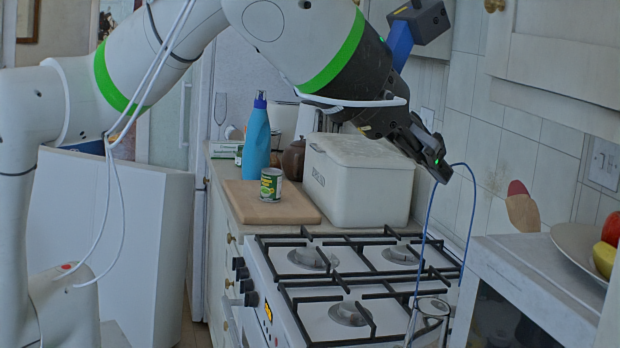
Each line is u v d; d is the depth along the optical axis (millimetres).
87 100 752
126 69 727
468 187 1454
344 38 526
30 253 2392
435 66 1633
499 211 1313
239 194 1706
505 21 836
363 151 1676
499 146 1317
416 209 1744
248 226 1519
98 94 765
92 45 5184
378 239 1574
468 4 1446
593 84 647
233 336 1269
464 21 1469
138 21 709
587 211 1010
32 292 893
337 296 1107
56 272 966
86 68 762
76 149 3713
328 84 547
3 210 712
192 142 2795
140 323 2297
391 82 581
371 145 1782
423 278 1309
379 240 1567
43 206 2372
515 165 1253
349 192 1574
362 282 1256
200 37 699
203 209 2623
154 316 2287
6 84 645
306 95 560
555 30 728
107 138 817
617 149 926
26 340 860
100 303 2329
